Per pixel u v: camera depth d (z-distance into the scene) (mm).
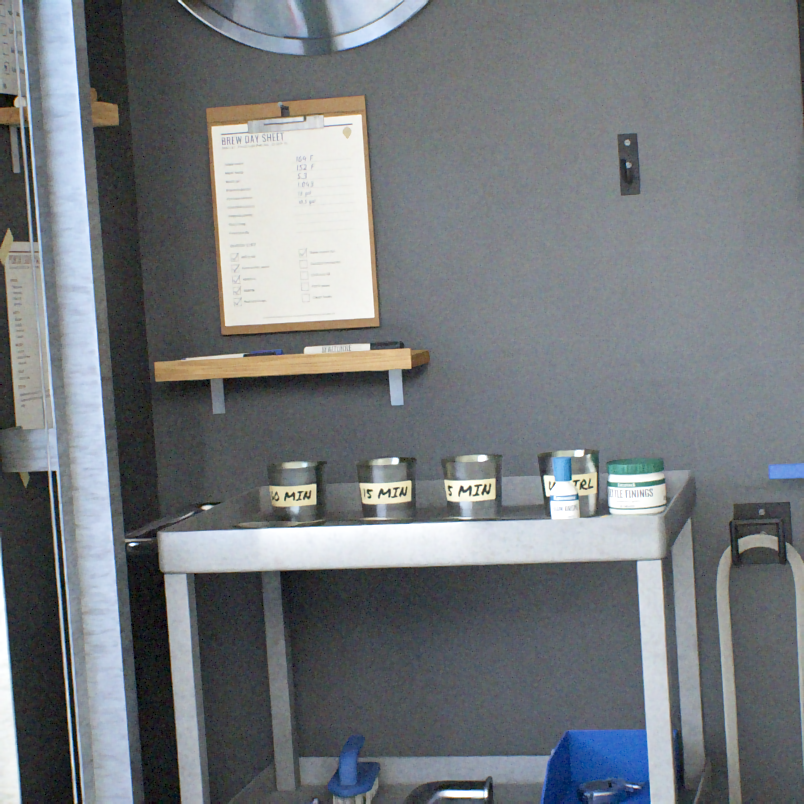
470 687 2859
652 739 2306
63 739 2556
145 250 2907
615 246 2760
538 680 2837
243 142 2851
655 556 2282
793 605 2750
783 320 2720
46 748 2503
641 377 2768
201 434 2913
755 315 2727
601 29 2738
